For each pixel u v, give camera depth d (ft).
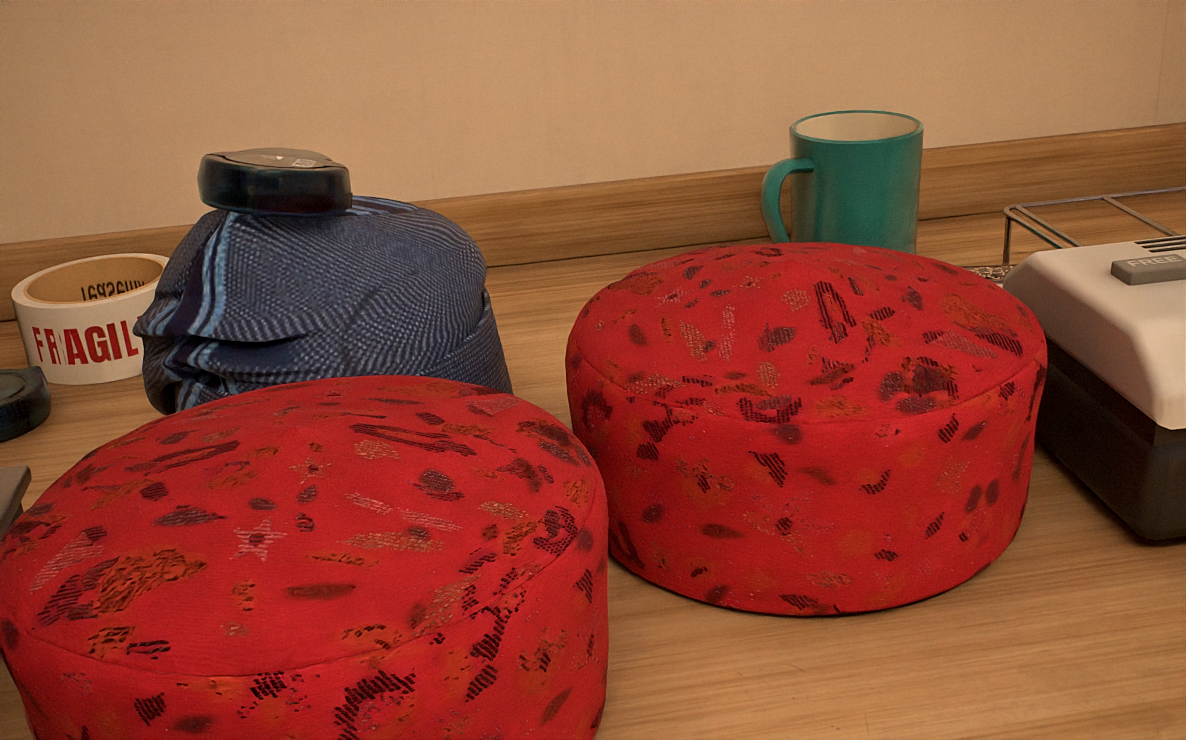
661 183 2.920
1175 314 1.691
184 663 1.152
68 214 2.844
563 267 2.911
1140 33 3.072
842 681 1.530
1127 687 1.491
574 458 1.440
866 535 1.577
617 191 2.911
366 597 1.195
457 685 1.203
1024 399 1.619
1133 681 1.500
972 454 1.580
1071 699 1.478
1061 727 1.436
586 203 2.911
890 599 1.629
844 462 1.526
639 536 1.699
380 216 1.938
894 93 3.034
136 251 2.793
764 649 1.594
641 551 1.709
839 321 1.653
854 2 2.935
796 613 1.633
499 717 1.255
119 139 2.799
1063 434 1.892
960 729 1.443
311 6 2.754
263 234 1.795
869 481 1.542
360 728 1.167
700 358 1.623
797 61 2.968
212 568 1.225
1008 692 1.495
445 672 1.191
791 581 1.609
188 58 2.756
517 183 2.976
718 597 1.659
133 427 2.284
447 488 1.336
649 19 2.877
